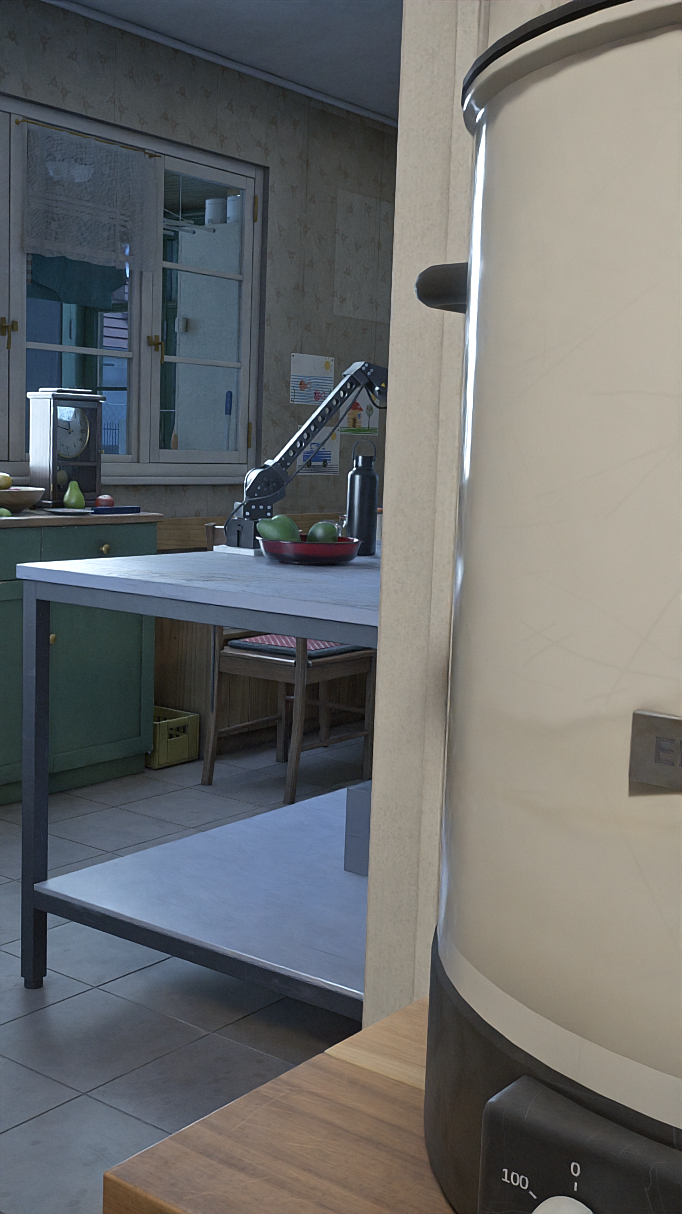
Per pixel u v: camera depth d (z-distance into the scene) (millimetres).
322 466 5937
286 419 5711
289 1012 2781
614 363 416
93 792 4418
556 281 437
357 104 5817
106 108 4752
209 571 2750
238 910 2701
